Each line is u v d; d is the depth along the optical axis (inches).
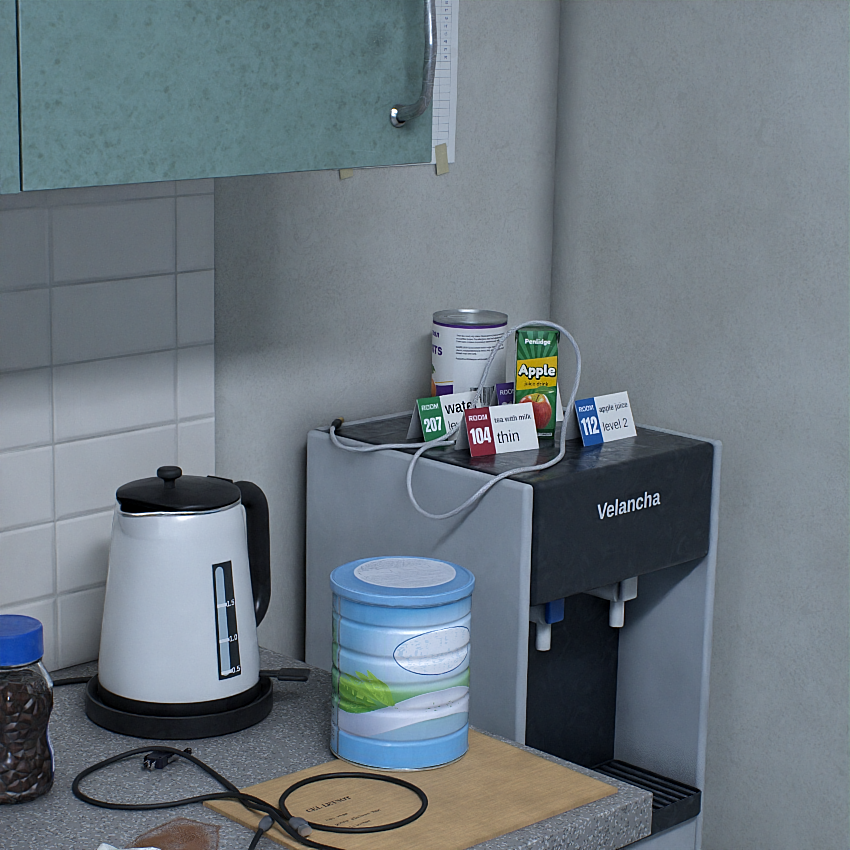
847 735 91.40
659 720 92.67
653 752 93.20
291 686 81.35
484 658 82.81
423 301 94.27
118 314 81.71
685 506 87.28
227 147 67.97
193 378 84.97
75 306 80.19
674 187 94.00
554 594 82.13
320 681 81.98
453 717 72.93
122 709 76.21
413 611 71.18
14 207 77.45
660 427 96.60
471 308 96.60
